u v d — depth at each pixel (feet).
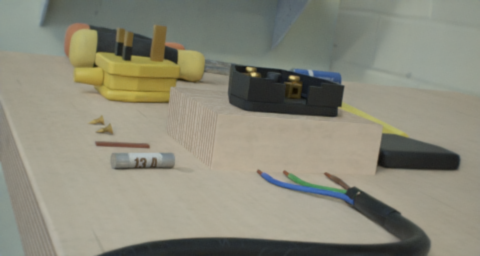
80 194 0.795
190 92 1.144
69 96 1.416
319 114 1.072
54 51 3.101
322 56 3.588
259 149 1.007
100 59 1.485
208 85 1.866
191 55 1.853
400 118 1.735
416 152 1.160
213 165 0.986
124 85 1.430
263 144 1.007
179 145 1.109
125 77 1.427
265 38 3.453
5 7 2.989
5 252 3.212
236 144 0.992
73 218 0.714
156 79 1.465
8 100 1.289
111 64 1.408
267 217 0.803
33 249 0.774
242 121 0.988
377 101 2.012
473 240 0.821
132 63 1.421
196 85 1.834
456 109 2.076
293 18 3.266
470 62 2.656
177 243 0.568
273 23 3.452
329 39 3.582
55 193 0.786
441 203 0.970
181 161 1.009
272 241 0.601
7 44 3.024
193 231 0.723
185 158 1.030
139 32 3.221
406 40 3.029
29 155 0.931
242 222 0.773
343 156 1.061
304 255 0.605
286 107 1.049
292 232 0.762
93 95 1.467
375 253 0.643
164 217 0.755
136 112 1.341
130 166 0.927
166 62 1.519
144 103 1.453
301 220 0.809
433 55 2.858
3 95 1.331
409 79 2.996
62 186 0.815
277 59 3.501
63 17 3.085
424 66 2.907
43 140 1.023
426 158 1.163
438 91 2.547
